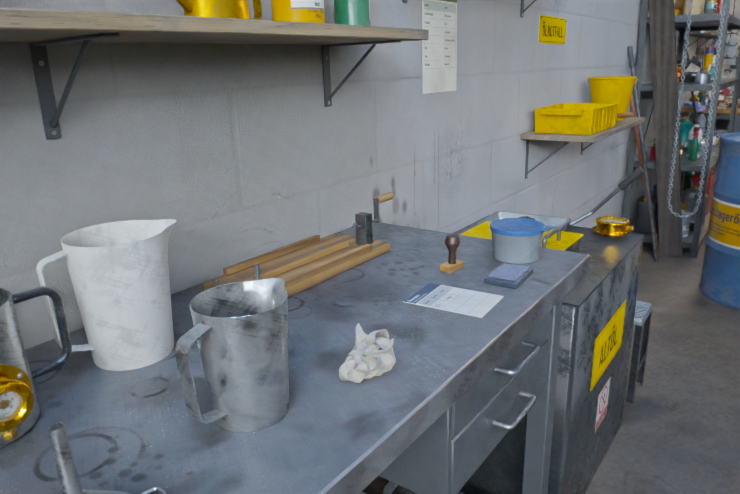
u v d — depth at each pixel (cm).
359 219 129.4
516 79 230.1
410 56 167.4
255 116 123.6
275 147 129.7
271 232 132.8
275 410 68.5
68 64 90.5
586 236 191.9
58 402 74.9
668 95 365.3
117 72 97.3
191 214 114.1
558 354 131.8
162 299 83.8
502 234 119.9
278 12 108.4
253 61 120.9
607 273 157.9
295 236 139.5
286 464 61.9
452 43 184.9
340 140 147.7
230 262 124.1
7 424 60.4
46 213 91.3
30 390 62.1
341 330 93.4
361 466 62.8
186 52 107.6
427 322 95.2
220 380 65.5
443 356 83.9
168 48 104.4
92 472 61.3
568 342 141.9
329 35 103.3
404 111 169.2
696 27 476.3
